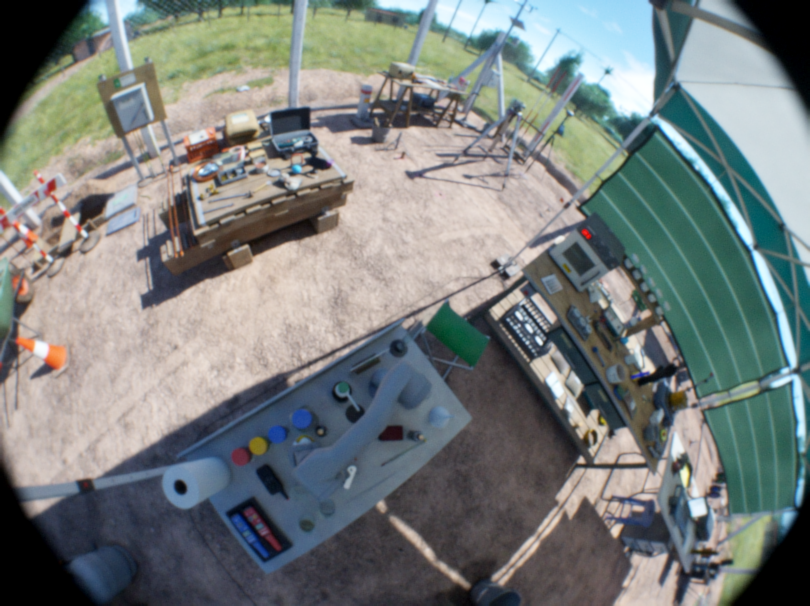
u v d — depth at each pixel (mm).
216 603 522
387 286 1957
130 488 671
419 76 3056
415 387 396
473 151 3742
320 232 1977
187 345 1254
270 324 1530
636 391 1245
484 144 4105
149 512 662
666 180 963
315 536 532
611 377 1161
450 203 2739
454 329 1445
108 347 972
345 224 2120
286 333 1542
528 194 3614
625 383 1236
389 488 680
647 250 1262
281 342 1504
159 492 764
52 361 602
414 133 3422
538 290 1332
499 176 3562
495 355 1971
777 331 525
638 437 1072
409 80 2779
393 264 2074
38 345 490
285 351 1487
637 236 1290
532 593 1022
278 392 1357
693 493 1068
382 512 1195
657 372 1174
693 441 2363
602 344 1311
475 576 1069
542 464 1624
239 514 473
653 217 1139
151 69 831
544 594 1019
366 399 803
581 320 1277
